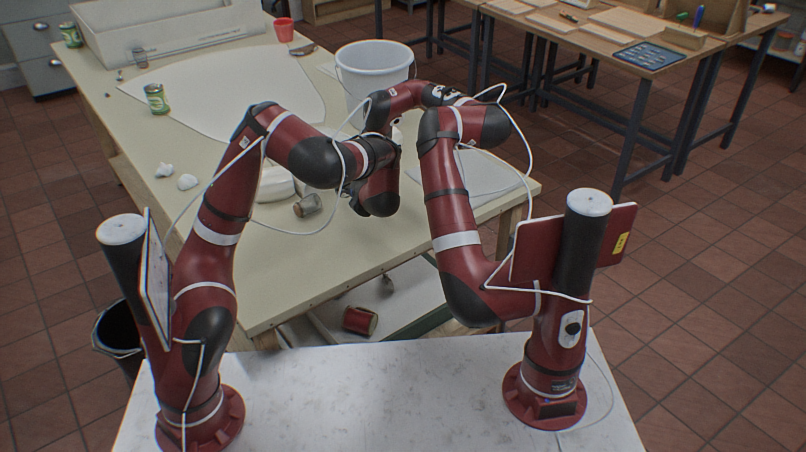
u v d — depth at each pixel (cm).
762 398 233.2
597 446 135.0
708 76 315.5
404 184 200.9
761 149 377.0
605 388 147.2
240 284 163.6
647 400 232.7
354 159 119.4
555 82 417.0
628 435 137.1
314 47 291.4
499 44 517.6
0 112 425.5
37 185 353.3
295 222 185.1
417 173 206.1
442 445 135.5
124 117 239.9
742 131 394.9
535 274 119.1
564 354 127.8
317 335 221.7
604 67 477.3
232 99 250.9
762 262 294.5
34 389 239.9
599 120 372.3
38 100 435.6
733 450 216.2
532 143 386.4
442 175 128.0
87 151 383.2
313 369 152.5
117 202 339.2
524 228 110.3
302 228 182.7
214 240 127.4
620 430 138.1
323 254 173.1
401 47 225.8
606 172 358.6
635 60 279.0
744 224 318.1
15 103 436.3
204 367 119.3
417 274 247.1
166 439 136.4
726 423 224.8
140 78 267.5
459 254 124.8
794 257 297.2
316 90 257.5
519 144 385.4
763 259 296.2
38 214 331.0
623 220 115.6
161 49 283.5
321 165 112.0
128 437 138.1
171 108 245.1
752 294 277.4
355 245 176.1
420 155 132.6
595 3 341.1
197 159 214.6
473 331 235.0
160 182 203.2
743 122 404.3
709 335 258.2
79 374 245.3
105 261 299.8
